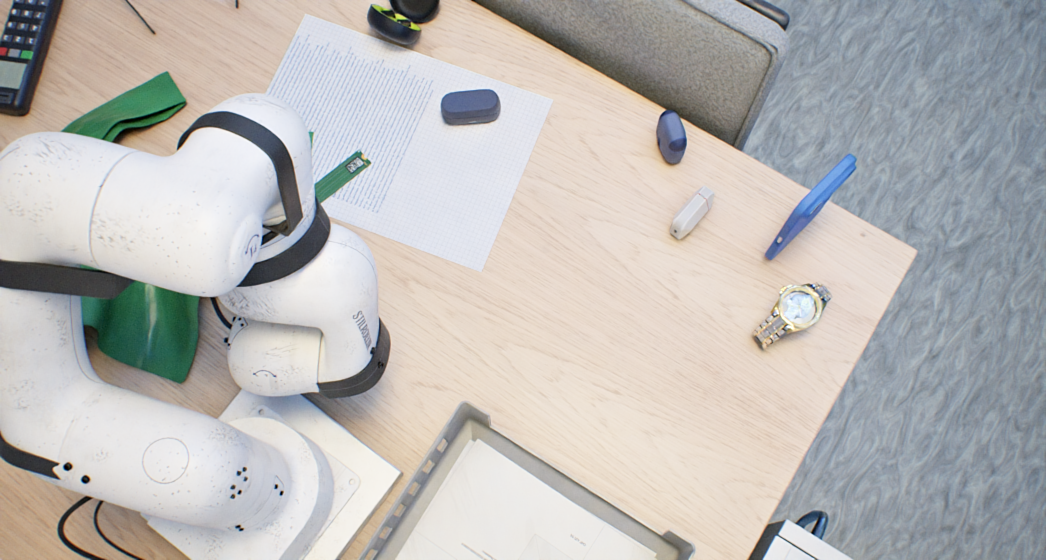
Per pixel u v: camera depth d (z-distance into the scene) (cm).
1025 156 191.0
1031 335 181.4
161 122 112.5
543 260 108.0
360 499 99.3
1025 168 190.3
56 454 72.8
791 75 195.8
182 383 104.3
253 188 65.9
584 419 103.2
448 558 98.3
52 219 63.0
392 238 108.6
